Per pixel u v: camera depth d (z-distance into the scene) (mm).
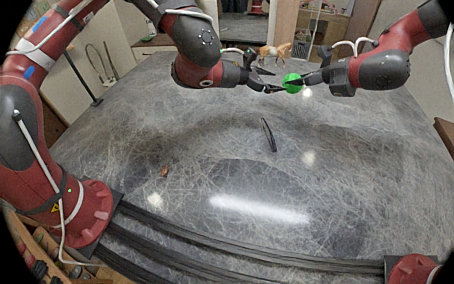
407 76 247
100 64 1701
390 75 260
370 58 286
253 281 291
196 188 467
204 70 328
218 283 311
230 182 477
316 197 436
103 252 315
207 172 500
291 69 911
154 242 367
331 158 517
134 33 1413
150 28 1508
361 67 305
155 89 814
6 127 145
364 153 523
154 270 323
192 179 485
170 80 864
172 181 481
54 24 252
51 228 272
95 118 690
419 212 364
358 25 2143
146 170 506
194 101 729
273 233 382
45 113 1385
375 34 1706
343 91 360
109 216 365
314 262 310
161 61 1048
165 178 488
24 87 185
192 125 631
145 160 531
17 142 161
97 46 1489
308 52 1662
